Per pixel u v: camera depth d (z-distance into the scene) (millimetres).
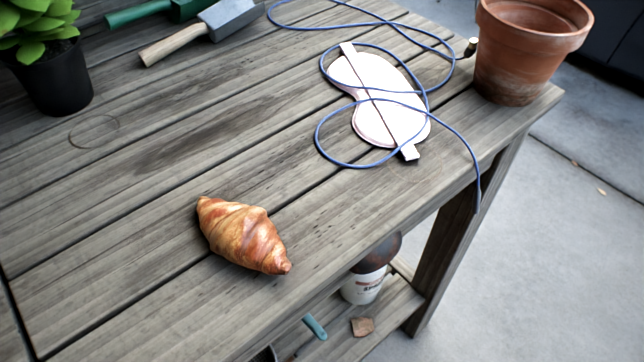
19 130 555
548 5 567
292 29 721
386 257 521
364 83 599
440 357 1222
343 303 1065
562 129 1873
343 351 988
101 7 685
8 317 384
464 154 525
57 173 503
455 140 541
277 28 725
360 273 519
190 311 390
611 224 1530
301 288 406
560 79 2126
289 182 494
